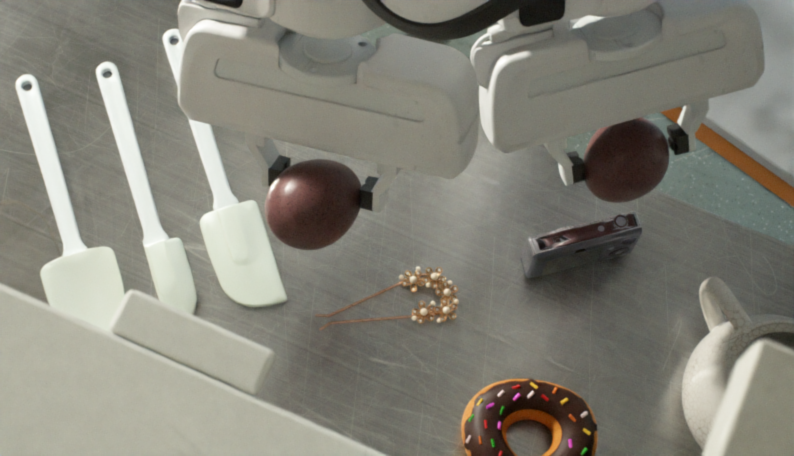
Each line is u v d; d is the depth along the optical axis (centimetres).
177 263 119.6
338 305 120.1
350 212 99.7
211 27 96.0
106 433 52.3
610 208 123.6
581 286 121.2
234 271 119.9
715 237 123.0
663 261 122.1
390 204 123.2
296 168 99.4
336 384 117.9
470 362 118.8
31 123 123.8
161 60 127.0
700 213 123.7
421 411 117.3
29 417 52.4
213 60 97.0
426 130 94.7
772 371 35.5
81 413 52.5
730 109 134.7
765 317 113.5
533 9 97.2
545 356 119.1
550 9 97.5
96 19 128.2
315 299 120.2
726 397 36.9
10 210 122.1
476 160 124.7
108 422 52.4
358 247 121.8
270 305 119.9
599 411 117.7
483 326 119.8
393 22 79.5
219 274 119.9
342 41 96.5
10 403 52.6
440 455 116.2
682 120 109.1
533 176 124.4
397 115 95.1
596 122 104.8
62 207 121.2
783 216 221.4
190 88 98.8
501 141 103.8
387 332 119.4
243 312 119.7
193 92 98.9
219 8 96.8
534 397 114.1
